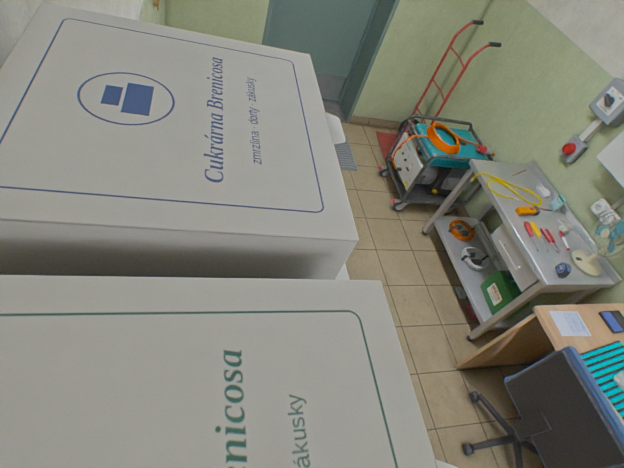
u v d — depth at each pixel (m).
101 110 0.249
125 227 0.203
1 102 0.231
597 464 1.434
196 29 2.869
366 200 3.146
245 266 0.245
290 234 0.227
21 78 0.248
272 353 0.180
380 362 0.191
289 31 3.300
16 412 0.141
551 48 2.545
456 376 2.368
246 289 0.197
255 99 0.301
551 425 1.618
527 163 2.694
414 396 0.185
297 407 0.168
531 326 1.988
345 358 0.188
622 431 1.373
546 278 2.001
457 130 3.051
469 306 2.704
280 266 0.250
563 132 2.446
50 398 0.147
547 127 2.555
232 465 0.149
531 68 2.687
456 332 2.571
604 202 2.172
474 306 2.504
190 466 0.145
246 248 0.230
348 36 3.416
